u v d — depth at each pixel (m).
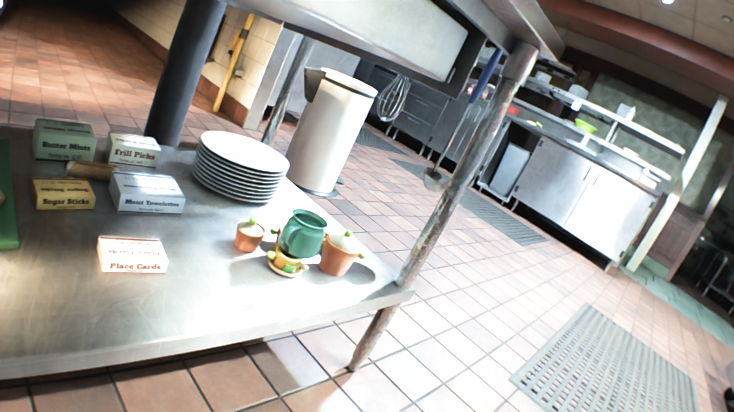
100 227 0.609
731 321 4.627
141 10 4.472
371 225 1.997
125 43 3.876
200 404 0.699
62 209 0.591
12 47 2.147
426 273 1.739
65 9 4.667
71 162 0.689
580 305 2.225
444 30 0.630
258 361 0.877
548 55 0.716
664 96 4.956
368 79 5.408
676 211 4.873
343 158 2.066
